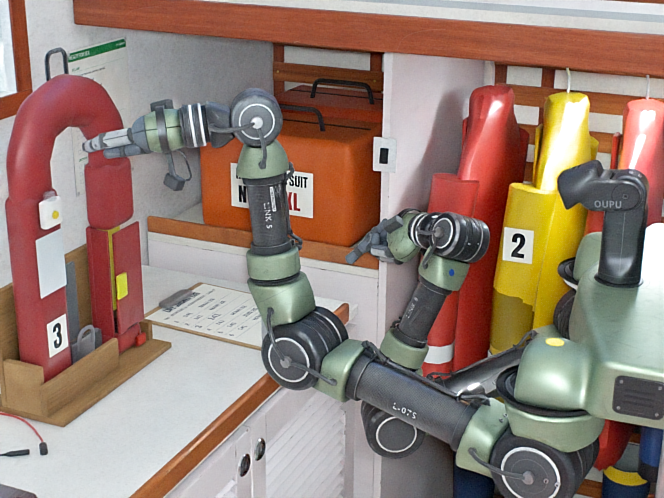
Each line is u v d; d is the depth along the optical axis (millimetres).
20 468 1719
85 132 1894
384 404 1553
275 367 1604
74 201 2272
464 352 2464
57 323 1853
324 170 2383
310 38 1983
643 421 1355
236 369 2042
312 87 2746
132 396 1941
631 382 1342
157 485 1654
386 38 1924
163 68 2505
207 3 2045
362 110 2643
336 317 1633
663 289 1564
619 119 2670
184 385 1981
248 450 1940
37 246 1772
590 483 3008
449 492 3084
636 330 1433
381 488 2508
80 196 2288
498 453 1453
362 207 2426
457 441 1505
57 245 1820
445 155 2574
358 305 2371
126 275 2010
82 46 2218
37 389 1829
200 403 1919
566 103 2329
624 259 1566
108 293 2004
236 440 1892
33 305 1803
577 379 1390
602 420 1426
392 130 2220
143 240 2536
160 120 1508
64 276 1850
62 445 1784
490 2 1845
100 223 1961
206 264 2499
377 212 2516
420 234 1815
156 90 2492
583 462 1441
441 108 2493
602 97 2662
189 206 2706
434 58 2394
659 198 2403
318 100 2731
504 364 1863
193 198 2718
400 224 1865
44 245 1788
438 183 2295
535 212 2224
